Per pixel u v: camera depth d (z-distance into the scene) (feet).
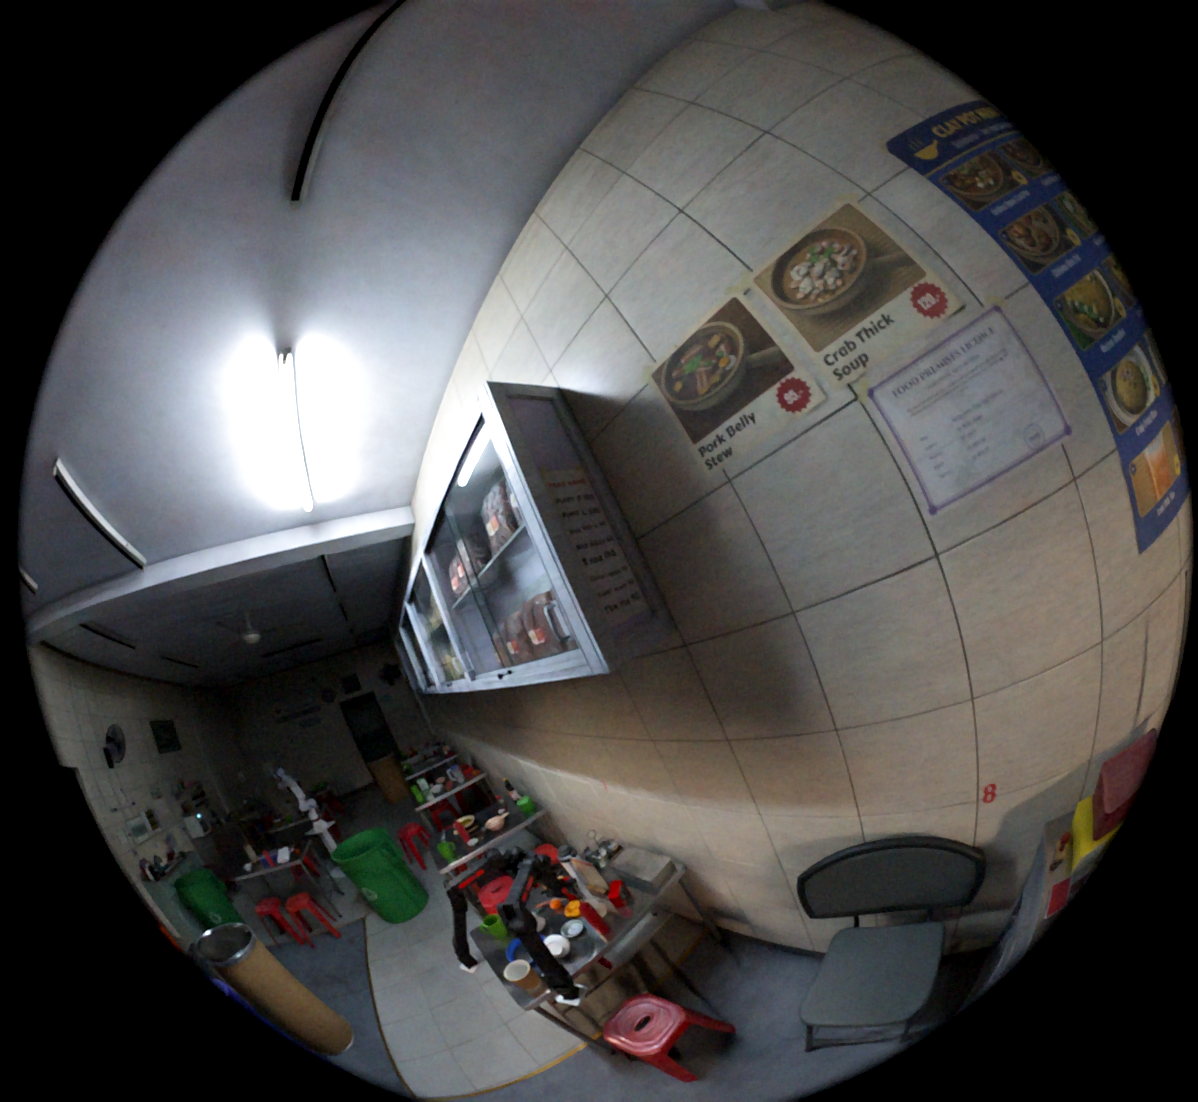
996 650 1.035
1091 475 0.482
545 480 2.567
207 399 2.288
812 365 1.579
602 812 4.549
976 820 0.944
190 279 0.971
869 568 1.602
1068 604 0.663
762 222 1.433
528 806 6.365
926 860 1.076
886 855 1.338
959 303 0.838
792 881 2.159
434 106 1.086
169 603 4.366
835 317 1.382
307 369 3.193
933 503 1.263
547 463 2.658
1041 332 0.519
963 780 1.104
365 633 19.338
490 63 0.803
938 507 1.245
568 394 3.074
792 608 2.011
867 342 1.306
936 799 1.236
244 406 2.874
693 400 2.195
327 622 13.326
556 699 4.548
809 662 1.962
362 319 3.098
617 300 2.411
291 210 1.293
